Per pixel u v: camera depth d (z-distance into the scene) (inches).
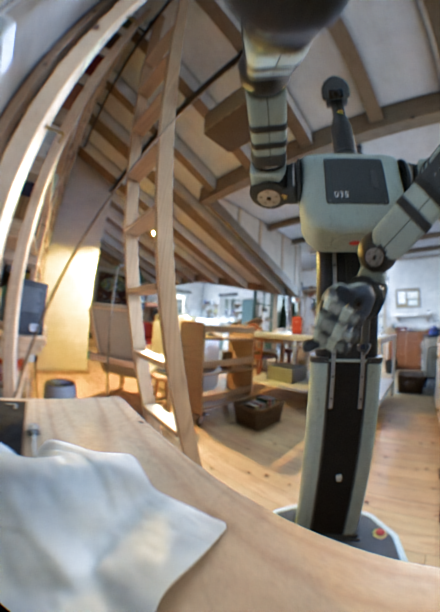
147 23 44.29
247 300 302.50
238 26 42.49
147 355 32.07
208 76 61.18
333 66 50.02
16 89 17.89
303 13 2.60
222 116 40.10
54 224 96.63
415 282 188.57
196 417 77.88
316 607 2.25
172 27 29.21
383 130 56.51
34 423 7.46
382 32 36.60
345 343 8.35
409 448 51.05
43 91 10.56
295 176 20.23
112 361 75.08
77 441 7.91
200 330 77.18
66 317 101.38
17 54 12.53
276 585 2.99
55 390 43.63
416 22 30.39
